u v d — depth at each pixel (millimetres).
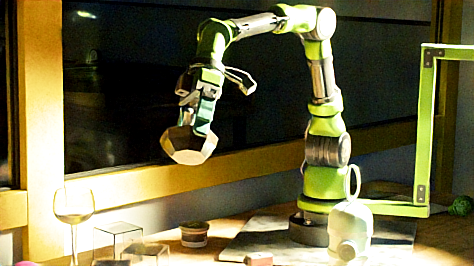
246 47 4099
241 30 1925
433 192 2834
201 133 1780
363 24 3665
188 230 2233
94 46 4816
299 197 2270
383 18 3599
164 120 3741
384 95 3634
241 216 2529
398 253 2181
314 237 2215
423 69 2193
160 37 4468
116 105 3807
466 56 2166
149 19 4508
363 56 3681
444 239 2351
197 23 4288
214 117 3933
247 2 4066
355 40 3699
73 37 4927
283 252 2173
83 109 3901
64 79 3812
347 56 3734
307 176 2254
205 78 1822
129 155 4720
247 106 4064
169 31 4421
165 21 4433
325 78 2164
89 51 4848
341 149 2217
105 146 4844
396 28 3564
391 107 3618
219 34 1886
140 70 4368
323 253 2171
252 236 2295
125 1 4613
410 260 2179
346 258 1834
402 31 3547
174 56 4417
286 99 3975
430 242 2323
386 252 2187
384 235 2323
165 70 4304
